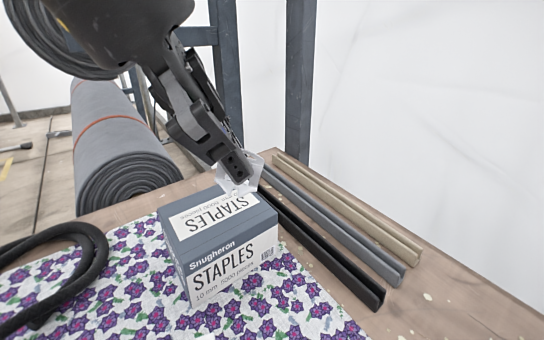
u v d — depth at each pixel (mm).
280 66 1090
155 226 347
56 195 1986
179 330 232
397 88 697
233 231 258
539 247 536
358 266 273
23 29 448
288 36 452
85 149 698
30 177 2205
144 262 295
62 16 132
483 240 616
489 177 576
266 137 1333
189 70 163
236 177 225
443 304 257
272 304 254
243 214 280
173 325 236
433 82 621
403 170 742
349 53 795
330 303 255
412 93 667
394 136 739
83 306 251
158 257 301
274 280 277
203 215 278
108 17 129
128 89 1813
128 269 287
